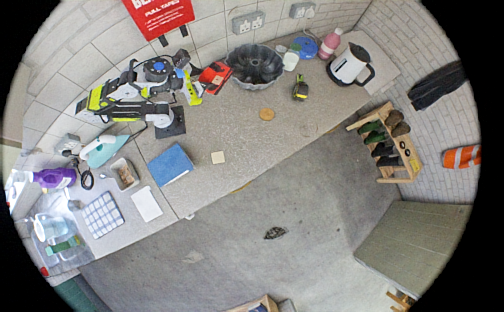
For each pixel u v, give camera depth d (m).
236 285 1.402
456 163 0.624
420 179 1.180
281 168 1.614
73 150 0.651
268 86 0.769
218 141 0.724
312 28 0.866
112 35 0.342
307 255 1.464
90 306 0.962
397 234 1.123
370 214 1.530
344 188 1.582
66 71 0.319
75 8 0.178
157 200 0.679
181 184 0.692
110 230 0.639
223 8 0.479
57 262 0.678
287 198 1.567
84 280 1.260
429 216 0.889
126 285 1.342
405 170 1.371
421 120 0.947
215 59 0.770
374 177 1.600
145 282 1.371
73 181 0.664
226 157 0.713
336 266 1.430
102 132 0.734
